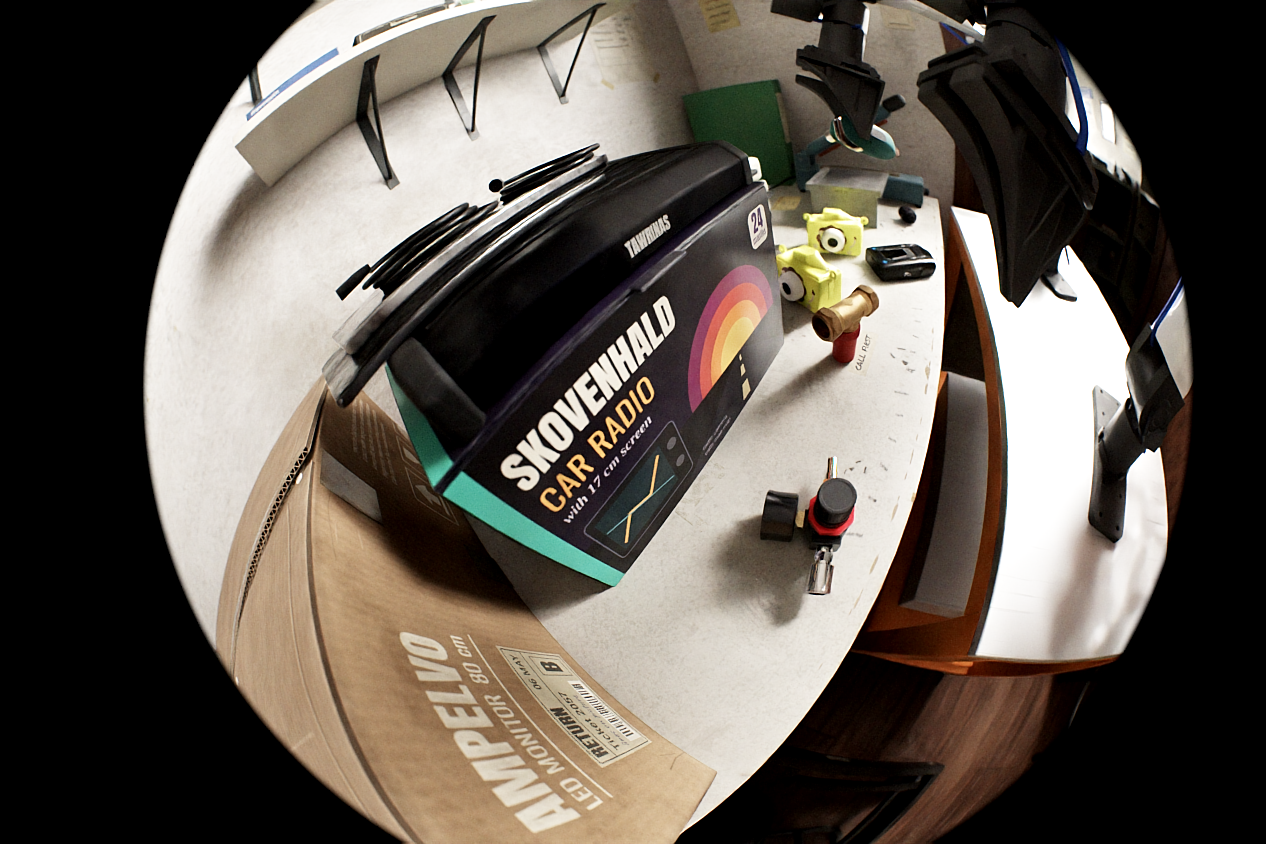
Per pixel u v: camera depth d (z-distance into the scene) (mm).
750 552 253
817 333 319
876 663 558
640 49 590
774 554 245
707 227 218
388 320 133
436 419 119
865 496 250
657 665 206
